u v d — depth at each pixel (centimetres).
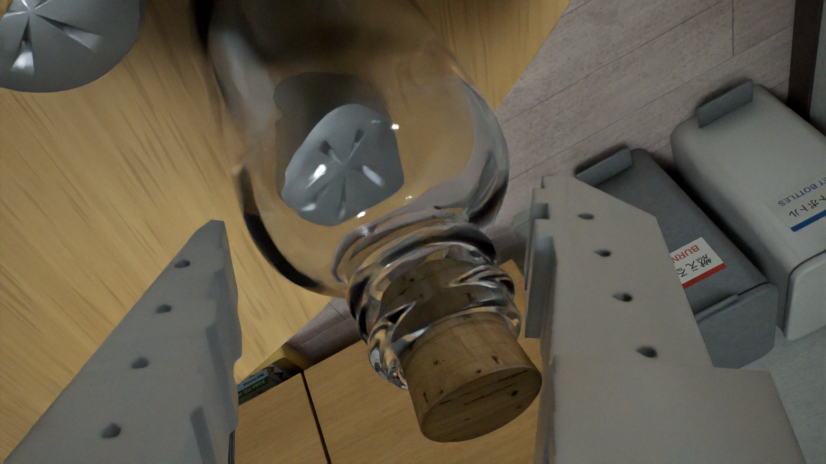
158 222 18.2
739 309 117.7
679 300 8.3
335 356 135.4
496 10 16.8
